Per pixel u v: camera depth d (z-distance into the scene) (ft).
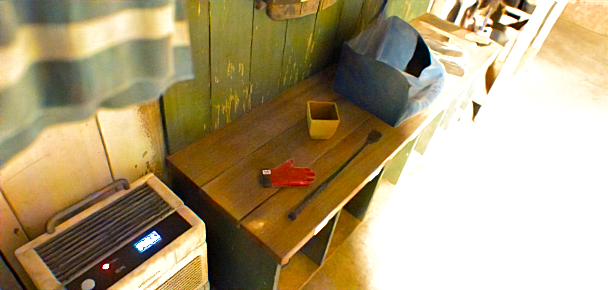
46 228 2.588
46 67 1.015
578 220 5.825
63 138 2.568
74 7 0.936
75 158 2.724
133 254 2.614
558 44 10.492
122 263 2.557
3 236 2.598
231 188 3.281
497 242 5.286
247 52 3.496
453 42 5.792
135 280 2.545
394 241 5.035
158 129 3.213
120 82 1.162
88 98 1.088
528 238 5.423
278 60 3.945
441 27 5.950
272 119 4.002
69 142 2.620
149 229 2.768
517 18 9.464
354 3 4.544
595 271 5.193
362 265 4.710
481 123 7.190
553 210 5.898
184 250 2.841
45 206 2.736
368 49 4.744
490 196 5.901
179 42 1.381
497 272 4.938
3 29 0.852
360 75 4.110
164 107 3.058
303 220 3.162
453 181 6.009
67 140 2.600
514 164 6.538
